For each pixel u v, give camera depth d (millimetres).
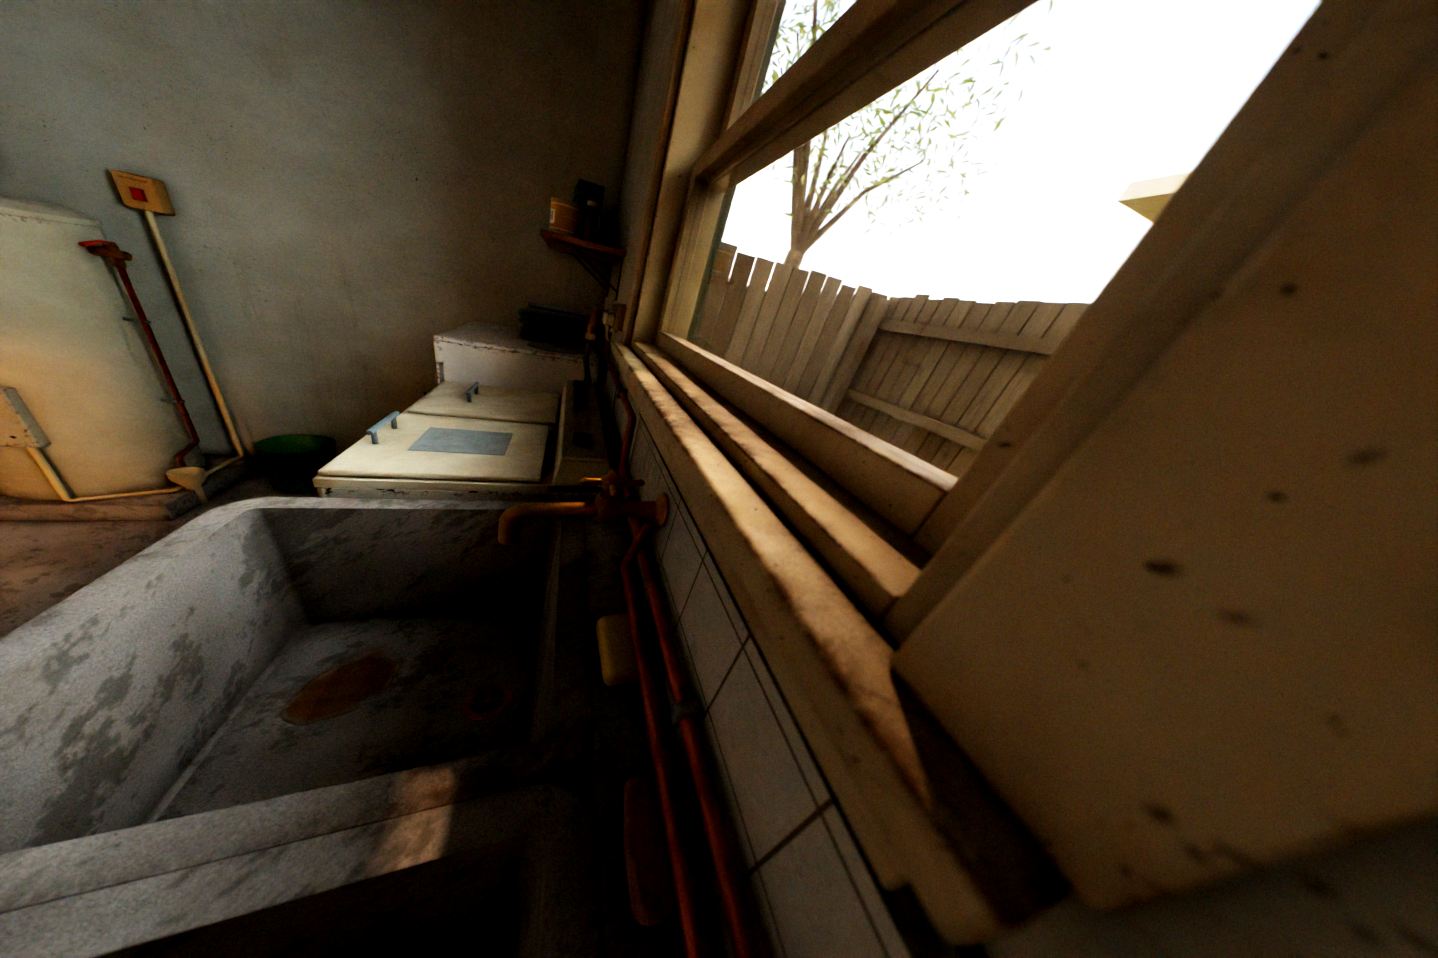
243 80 1208
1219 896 87
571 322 1544
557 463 798
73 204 1248
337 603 694
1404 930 69
